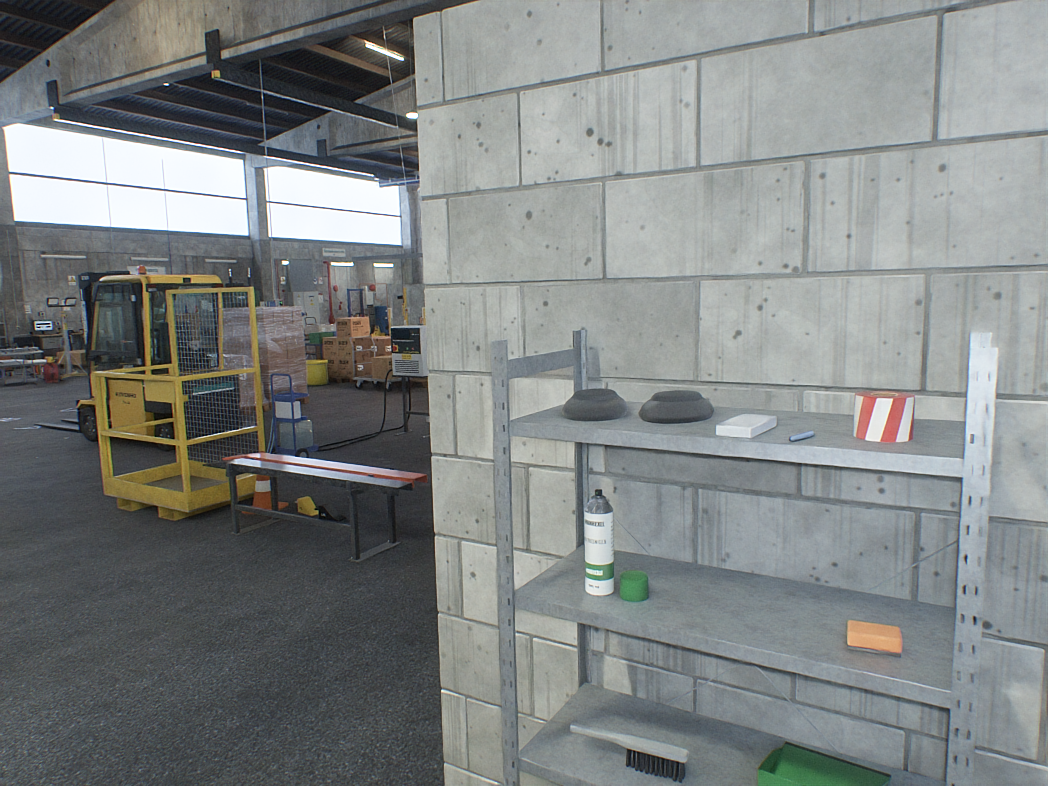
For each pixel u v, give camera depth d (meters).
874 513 1.673
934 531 1.615
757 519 1.811
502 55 2.012
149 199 24.249
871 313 1.625
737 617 1.542
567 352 1.888
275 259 28.609
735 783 1.628
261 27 14.285
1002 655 1.577
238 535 5.666
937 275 1.553
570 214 1.967
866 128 1.585
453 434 2.260
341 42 20.537
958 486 1.580
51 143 21.605
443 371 2.256
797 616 1.540
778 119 1.673
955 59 1.489
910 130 1.544
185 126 24.615
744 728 1.829
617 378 1.962
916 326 1.583
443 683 2.406
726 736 1.799
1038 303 1.469
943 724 1.653
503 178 2.058
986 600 1.580
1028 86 1.434
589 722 1.871
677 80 1.779
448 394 2.249
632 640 2.030
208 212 26.140
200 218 25.881
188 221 25.490
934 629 1.468
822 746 1.798
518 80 1.996
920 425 1.479
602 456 2.007
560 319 2.021
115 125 19.174
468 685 2.352
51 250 21.599
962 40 1.479
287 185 29.087
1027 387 1.495
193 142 21.104
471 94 2.077
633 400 1.940
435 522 2.338
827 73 1.611
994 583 1.568
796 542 1.770
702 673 1.936
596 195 1.922
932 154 1.530
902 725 1.698
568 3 1.896
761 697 1.862
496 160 2.062
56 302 17.288
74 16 16.999
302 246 29.688
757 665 1.857
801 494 1.756
